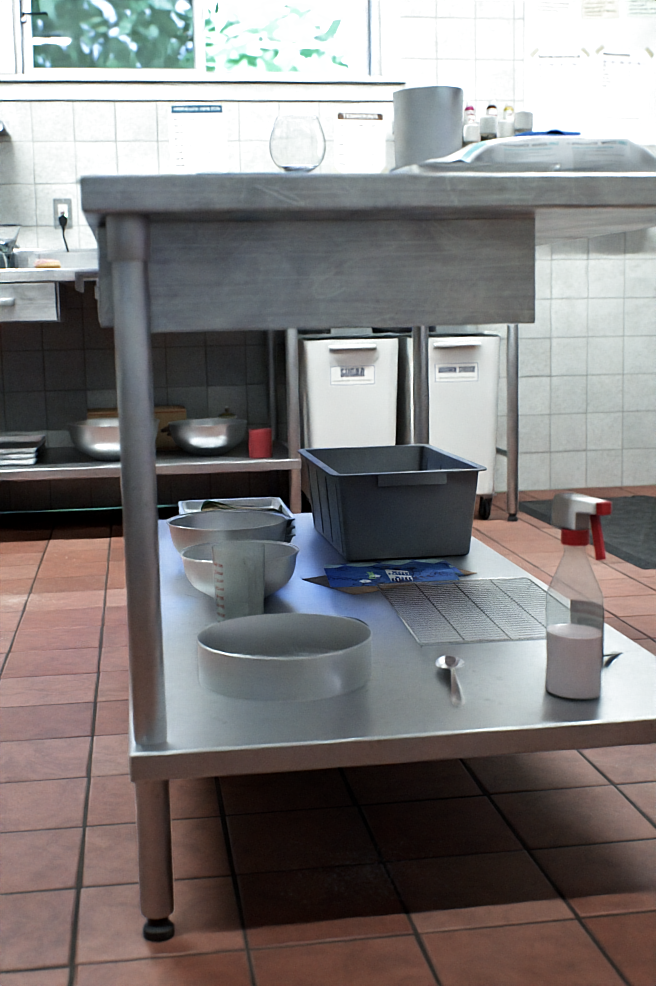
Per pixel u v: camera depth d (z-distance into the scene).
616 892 1.629
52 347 4.822
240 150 4.822
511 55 4.926
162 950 1.503
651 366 5.197
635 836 1.800
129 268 1.403
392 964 1.461
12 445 4.586
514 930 1.535
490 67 4.920
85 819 1.904
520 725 1.525
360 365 4.295
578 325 5.124
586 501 1.576
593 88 4.990
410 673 1.752
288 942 1.518
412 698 1.639
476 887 1.651
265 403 4.977
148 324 1.426
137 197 1.363
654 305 5.161
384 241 1.572
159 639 1.477
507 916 1.571
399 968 1.451
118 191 1.359
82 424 4.478
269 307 1.562
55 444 4.877
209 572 2.135
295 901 1.622
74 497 4.917
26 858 1.767
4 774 2.093
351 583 2.321
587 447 5.205
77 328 4.826
